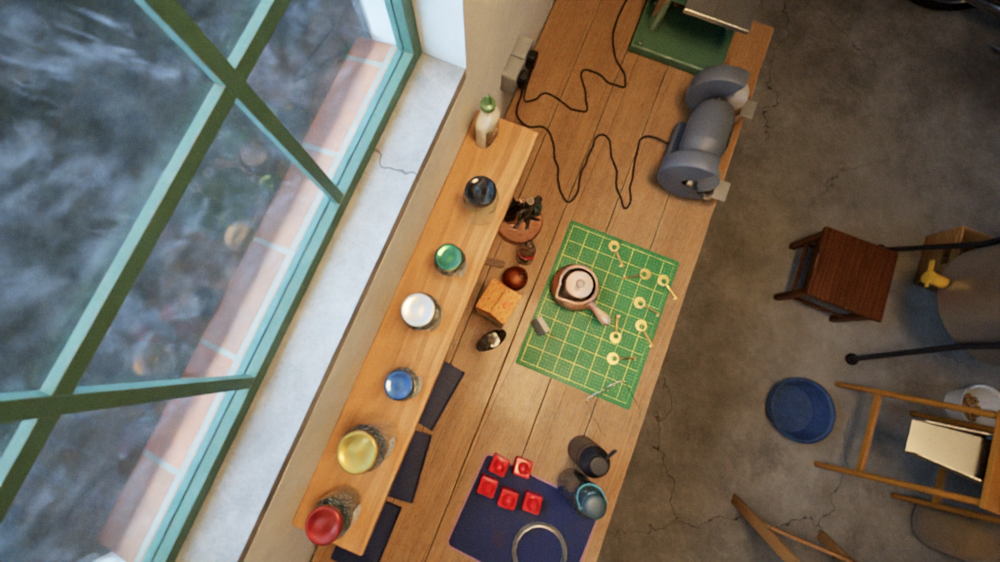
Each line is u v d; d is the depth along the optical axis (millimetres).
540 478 1228
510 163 1010
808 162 2333
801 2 2501
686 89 1439
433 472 1234
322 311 740
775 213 2284
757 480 2059
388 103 773
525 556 1193
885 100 2396
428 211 967
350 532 874
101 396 416
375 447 748
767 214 2283
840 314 2102
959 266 1740
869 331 2180
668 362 2152
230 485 692
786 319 2189
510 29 1045
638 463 2071
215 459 671
